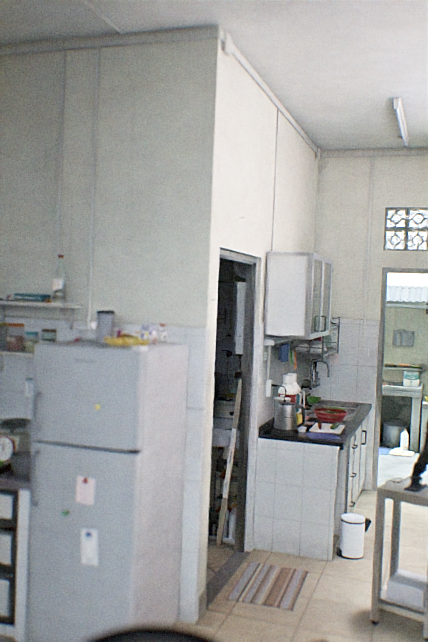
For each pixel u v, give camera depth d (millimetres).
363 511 5993
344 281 6716
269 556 4865
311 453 4848
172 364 3537
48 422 3318
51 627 3332
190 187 3789
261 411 5029
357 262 6672
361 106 5165
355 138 6193
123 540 3208
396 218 8996
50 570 3328
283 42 3933
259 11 3519
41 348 3327
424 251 6474
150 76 3851
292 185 5697
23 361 4136
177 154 3809
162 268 3851
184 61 3785
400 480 4060
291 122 5463
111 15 3647
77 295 4025
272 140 4990
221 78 3822
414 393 8365
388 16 3516
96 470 3238
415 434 8401
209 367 3874
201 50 3753
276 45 3984
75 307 4030
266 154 4832
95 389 3231
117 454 3205
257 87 4527
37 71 4079
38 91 4080
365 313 6645
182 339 3809
